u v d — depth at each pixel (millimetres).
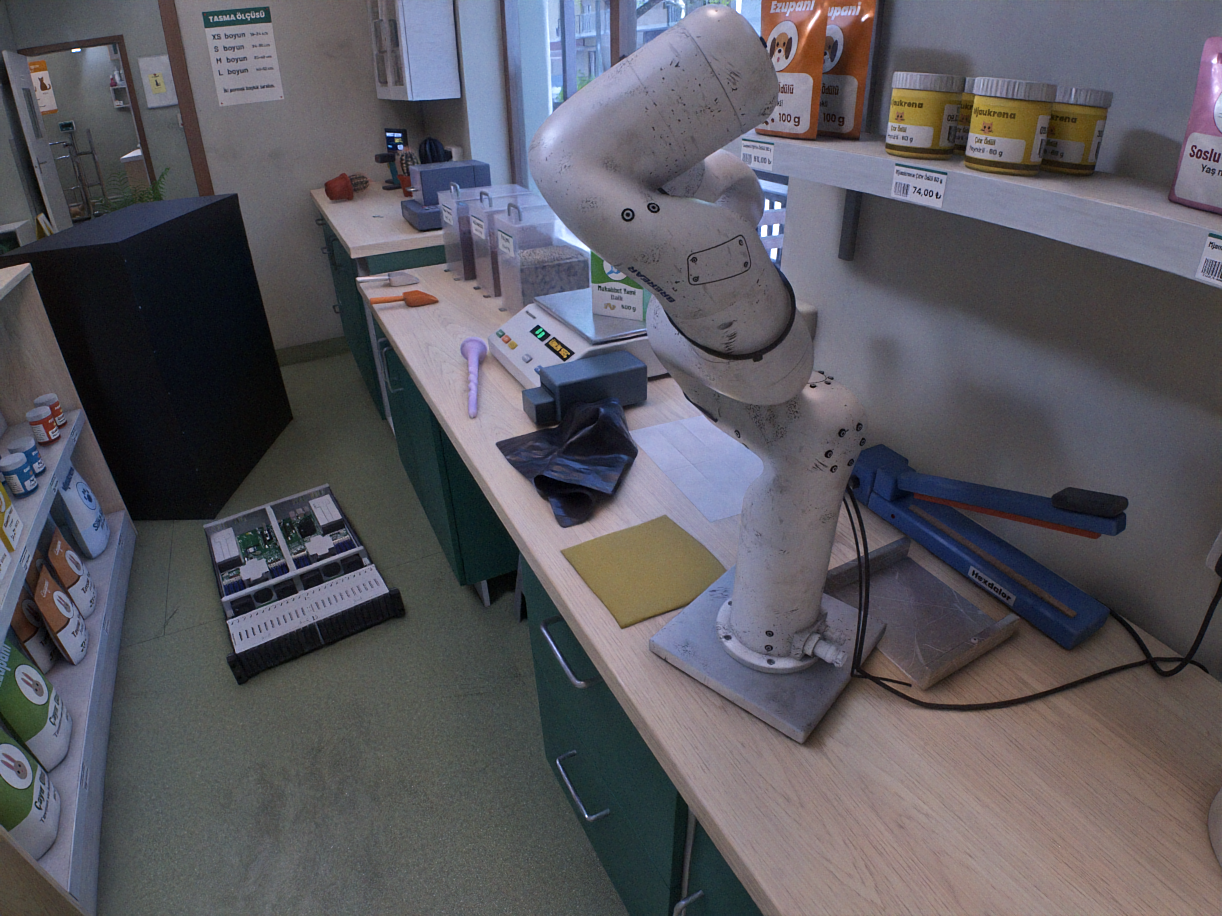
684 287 440
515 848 1330
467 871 1285
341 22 2923
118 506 2160
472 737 1567
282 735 1555
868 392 1132
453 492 1723
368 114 3179
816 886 523
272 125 2994
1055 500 704
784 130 817
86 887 1148
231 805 1385
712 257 427
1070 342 791
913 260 976
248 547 2164
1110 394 761
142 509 2290
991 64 775
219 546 2122
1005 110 559
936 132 647
